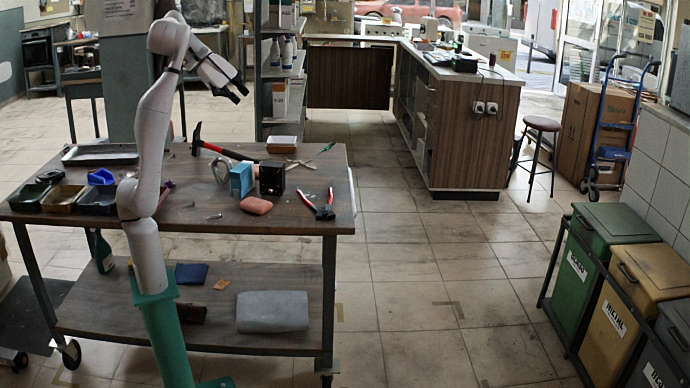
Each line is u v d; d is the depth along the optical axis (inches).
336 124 197.49
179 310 66.92
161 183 61.58
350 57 192.12
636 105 133.13
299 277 80.55
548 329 84.76
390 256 108.72
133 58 108.04
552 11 399.85
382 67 194.37
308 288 77.83
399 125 185.64
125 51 107.08
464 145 127.92
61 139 176.16
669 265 59.39
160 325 49.65
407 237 116.67
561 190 145.65
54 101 236.16
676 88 70.76
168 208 55.23
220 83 54.82
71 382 66.28
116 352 74.79
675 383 45.42
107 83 110.35
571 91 148.49
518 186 147.16
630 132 137.54
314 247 111.19
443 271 103.55
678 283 54.99
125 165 66.91
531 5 449.59
